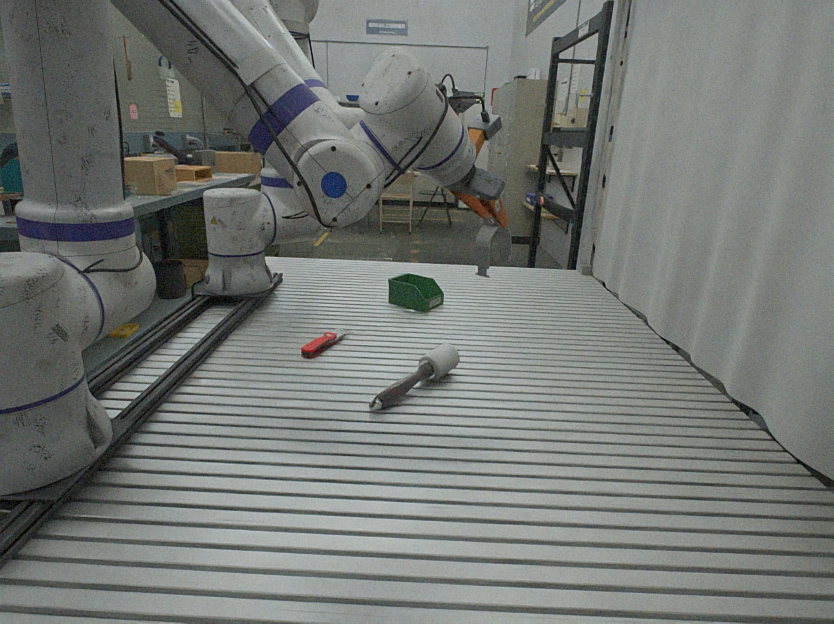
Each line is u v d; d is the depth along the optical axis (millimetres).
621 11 1704
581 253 1971
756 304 995
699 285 1232
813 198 874
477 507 719
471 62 8584
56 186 722
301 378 1068
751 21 1053
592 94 2393
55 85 682
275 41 1121
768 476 810
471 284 1787
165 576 588
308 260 2019
